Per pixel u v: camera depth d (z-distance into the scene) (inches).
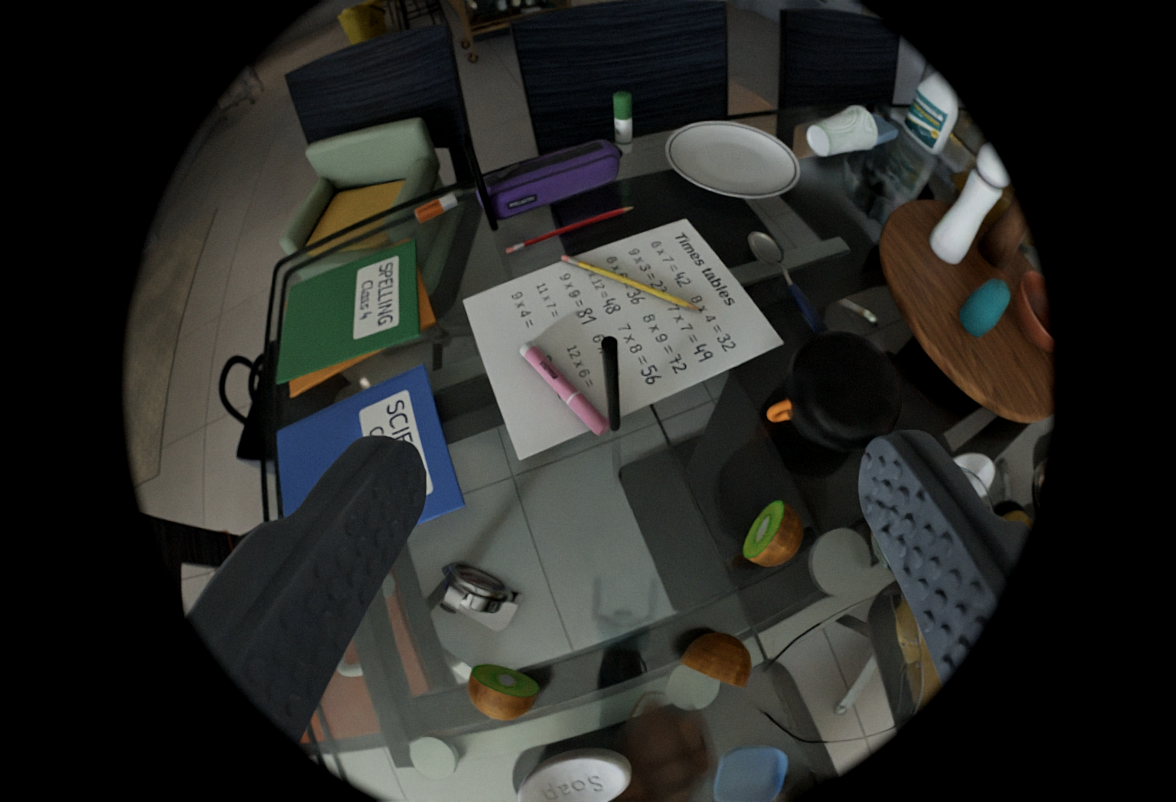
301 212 32.14
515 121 79.17
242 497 46.33
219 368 56.86
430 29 27.64
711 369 16.86
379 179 35.47
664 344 17.54
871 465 2.49
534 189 20.52
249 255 69.49
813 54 30.46
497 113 81.72
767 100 79.15
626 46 29.49
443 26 27.16
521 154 72.87
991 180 12.30
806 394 13.54
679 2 26.63
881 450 2.37
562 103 31.53
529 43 26.62
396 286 19.82
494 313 18.92
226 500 46.19
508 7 100.91
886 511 2.25
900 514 2.08
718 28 28.16
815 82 32.98
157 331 63.74
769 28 105.25
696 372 16.85
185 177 100.65
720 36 28.72
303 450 16.36
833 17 27.83
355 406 17.15
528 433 16.21
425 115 34.72
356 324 18.97
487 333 18.46
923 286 16.35
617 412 13.92
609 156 20.77
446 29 27.32
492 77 92.03
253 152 94.53
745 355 17.03
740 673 10.17
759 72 86.61
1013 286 16.11
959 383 14.40
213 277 68.43
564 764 10.01
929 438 2.22
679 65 31.19
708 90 32.90
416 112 34.57
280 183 81.07
